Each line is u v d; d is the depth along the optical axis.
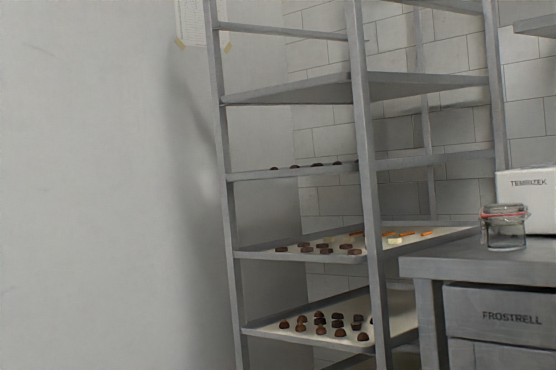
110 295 1.895
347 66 2.235
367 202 1.425
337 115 2.280
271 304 2.316
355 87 1.424
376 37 2.146
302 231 2.433
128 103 1.965
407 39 2.067
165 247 2.029
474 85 1.806
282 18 2.420
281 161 2.382
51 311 1.774
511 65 1.846
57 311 1.785
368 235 1.430
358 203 2.247
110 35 1.935
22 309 1.721
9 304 1.699
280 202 2.369
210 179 2.159
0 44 1.715
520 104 1.837
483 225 1.274
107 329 1.883
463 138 1.963
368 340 1.543
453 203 2.002
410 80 1.579
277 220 2.354
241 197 2.246
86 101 1.873
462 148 1.967
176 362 2.036
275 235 2.344
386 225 2.104
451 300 1.252
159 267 2.011
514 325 1.170
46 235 1.775
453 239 1.672
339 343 1.489
